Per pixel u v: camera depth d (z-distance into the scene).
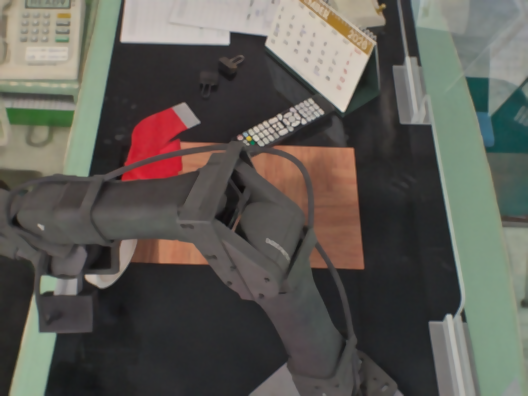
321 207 1.195
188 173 0.684
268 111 1.320
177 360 1.024
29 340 1.041
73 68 1.355
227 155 0.661
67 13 1.403
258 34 1.436
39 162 1.689
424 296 1.106
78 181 0.737
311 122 1.282
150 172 1.202
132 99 1.320
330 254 1.141
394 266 1.135
